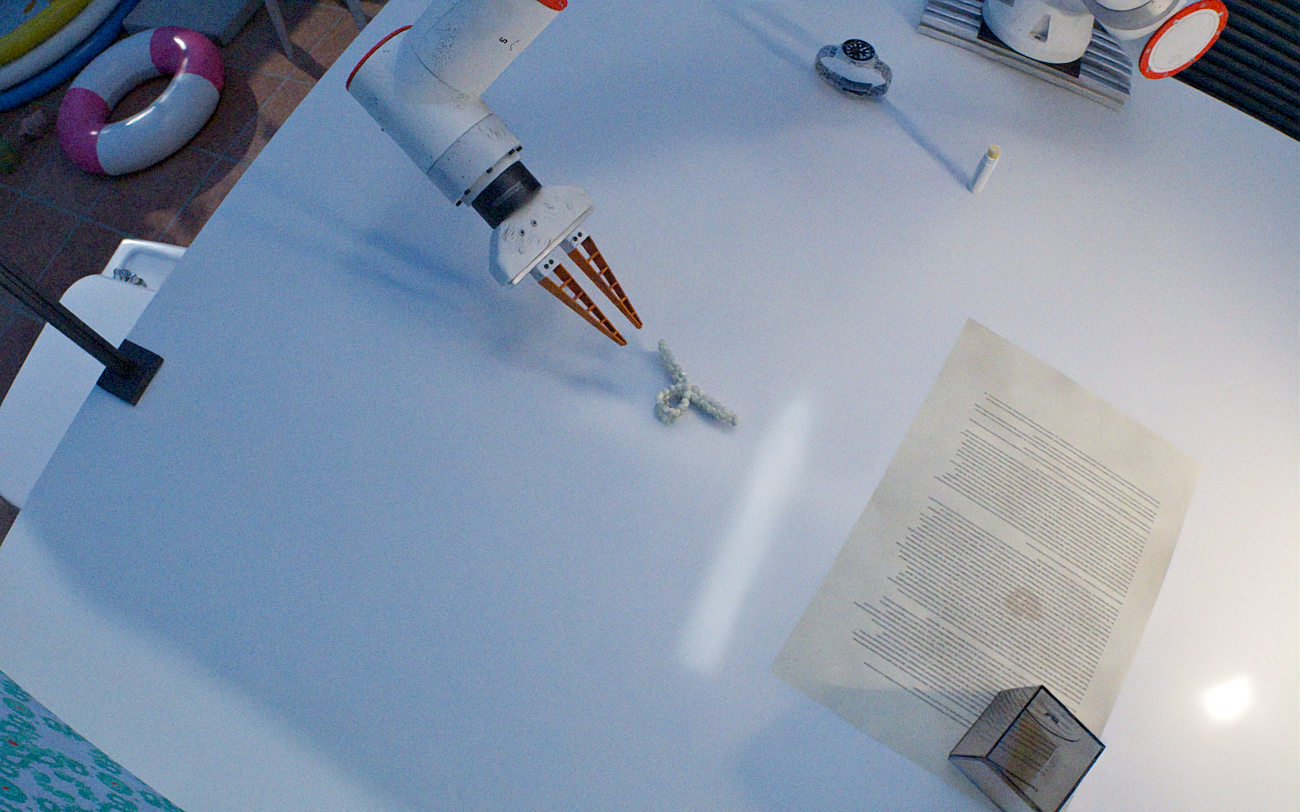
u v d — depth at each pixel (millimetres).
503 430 710
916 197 803
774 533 672
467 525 678
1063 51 822
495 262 616
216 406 725
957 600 647
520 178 609
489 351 740
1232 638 624
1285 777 574
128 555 670
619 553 668
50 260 1682
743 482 689
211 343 751
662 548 669
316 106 868
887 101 856
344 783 598
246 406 724
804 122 842
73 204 1745
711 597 653
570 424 712
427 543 673
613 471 695
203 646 639
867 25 906
